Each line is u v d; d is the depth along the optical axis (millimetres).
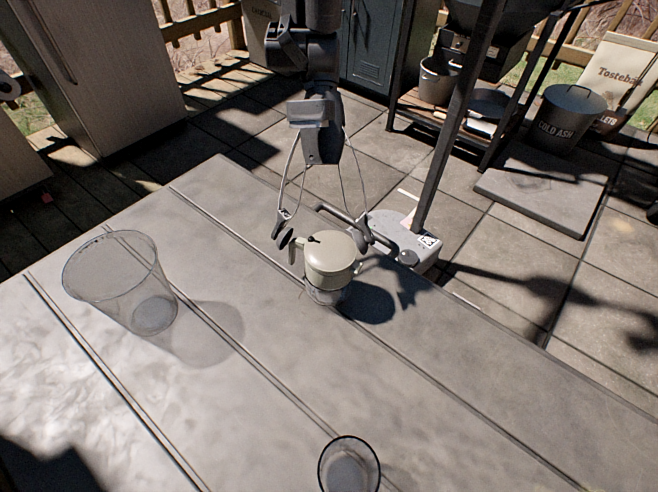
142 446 442
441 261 1421
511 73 3238
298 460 436
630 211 1626
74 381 491
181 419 463
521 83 1414
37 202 1592
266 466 431
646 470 435
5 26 1354
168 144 1888
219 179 767
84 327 542
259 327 548
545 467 436
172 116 1811
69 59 1341
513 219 1578
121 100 1571
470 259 1429
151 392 483
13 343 524
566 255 1452
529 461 439
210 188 748
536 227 1550
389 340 538
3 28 1390
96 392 482
